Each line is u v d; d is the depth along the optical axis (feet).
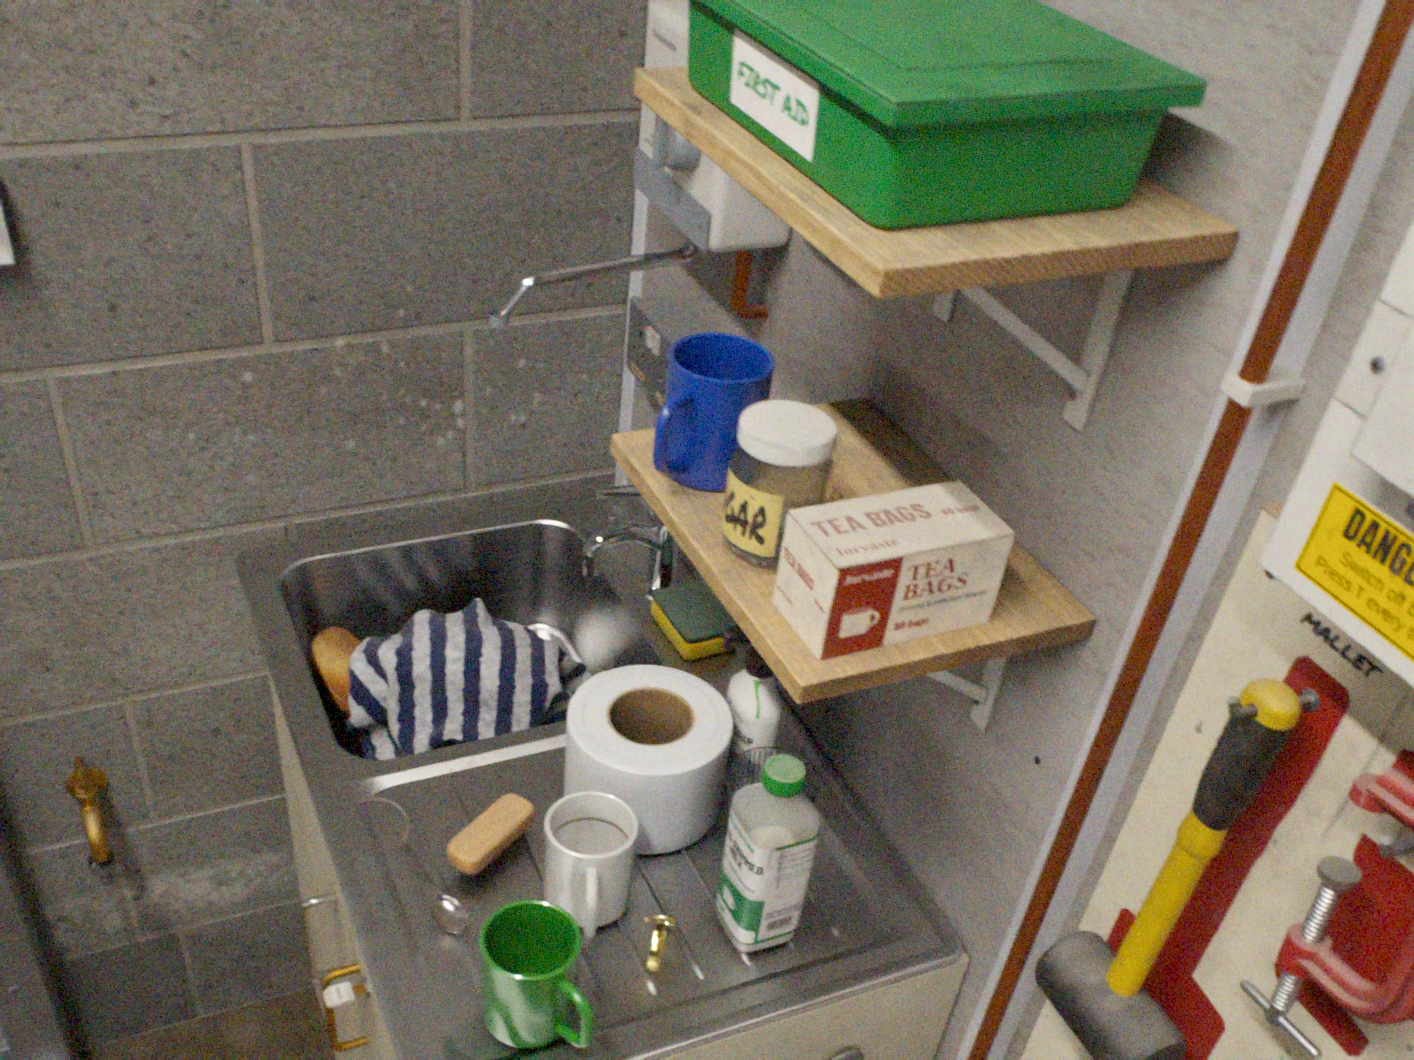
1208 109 2.547
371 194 4.657
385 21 4.325
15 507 4.857
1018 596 3.164
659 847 4.128
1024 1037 3.786
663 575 5.056
